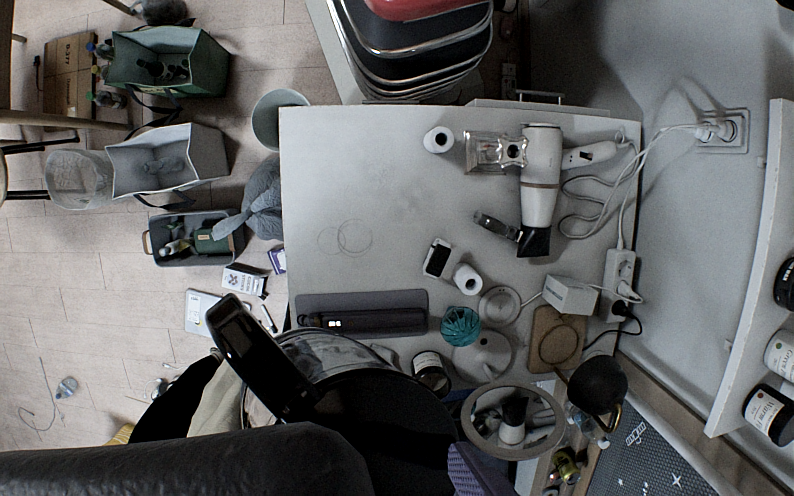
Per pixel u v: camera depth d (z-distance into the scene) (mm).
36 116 784
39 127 1247
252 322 196
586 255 744
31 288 1394
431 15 615
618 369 569
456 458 193
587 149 657
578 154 652
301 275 709
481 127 674
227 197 1391
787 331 338
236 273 1412
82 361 1492
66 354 1479
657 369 675
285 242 693
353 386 199
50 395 1522
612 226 735
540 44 1206
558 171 633
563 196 713
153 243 1268
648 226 726
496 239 721
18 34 1137
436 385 723
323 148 662
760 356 355
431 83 879
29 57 1171
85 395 1534
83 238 1371
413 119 663
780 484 339
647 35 662
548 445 500
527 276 743
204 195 1382
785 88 368
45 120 823
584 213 724
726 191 507
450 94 1160
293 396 183
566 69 1045
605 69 842
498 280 740
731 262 499
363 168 675
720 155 514
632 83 741
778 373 333
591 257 746
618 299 729
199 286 1457
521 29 1333
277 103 1212
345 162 670
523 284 746
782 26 349
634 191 722
